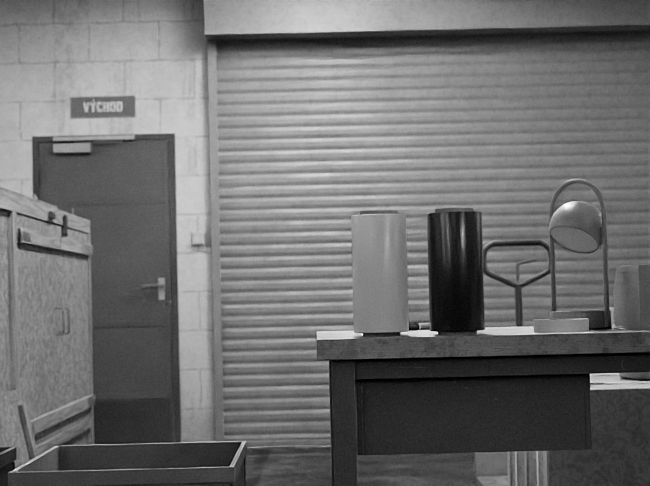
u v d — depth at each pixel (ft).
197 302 30.650
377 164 30.656
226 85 30.751
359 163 30.657
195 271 30.672
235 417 30.329
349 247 30.560
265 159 30.644
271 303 30.496
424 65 30.814
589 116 30.755
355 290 9.492
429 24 29.903
